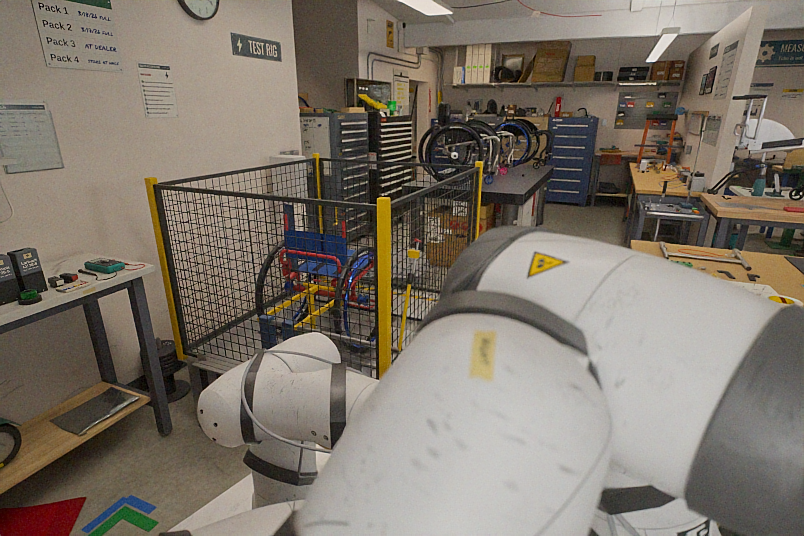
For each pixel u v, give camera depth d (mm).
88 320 2249
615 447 210
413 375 175
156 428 2368
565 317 218
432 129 4823
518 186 4578
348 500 165
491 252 268
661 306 201
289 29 3388
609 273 225
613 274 222
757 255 2369
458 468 151
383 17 6314
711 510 186
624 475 322
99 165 2260
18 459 1841
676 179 4961
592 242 256
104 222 2324
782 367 169
